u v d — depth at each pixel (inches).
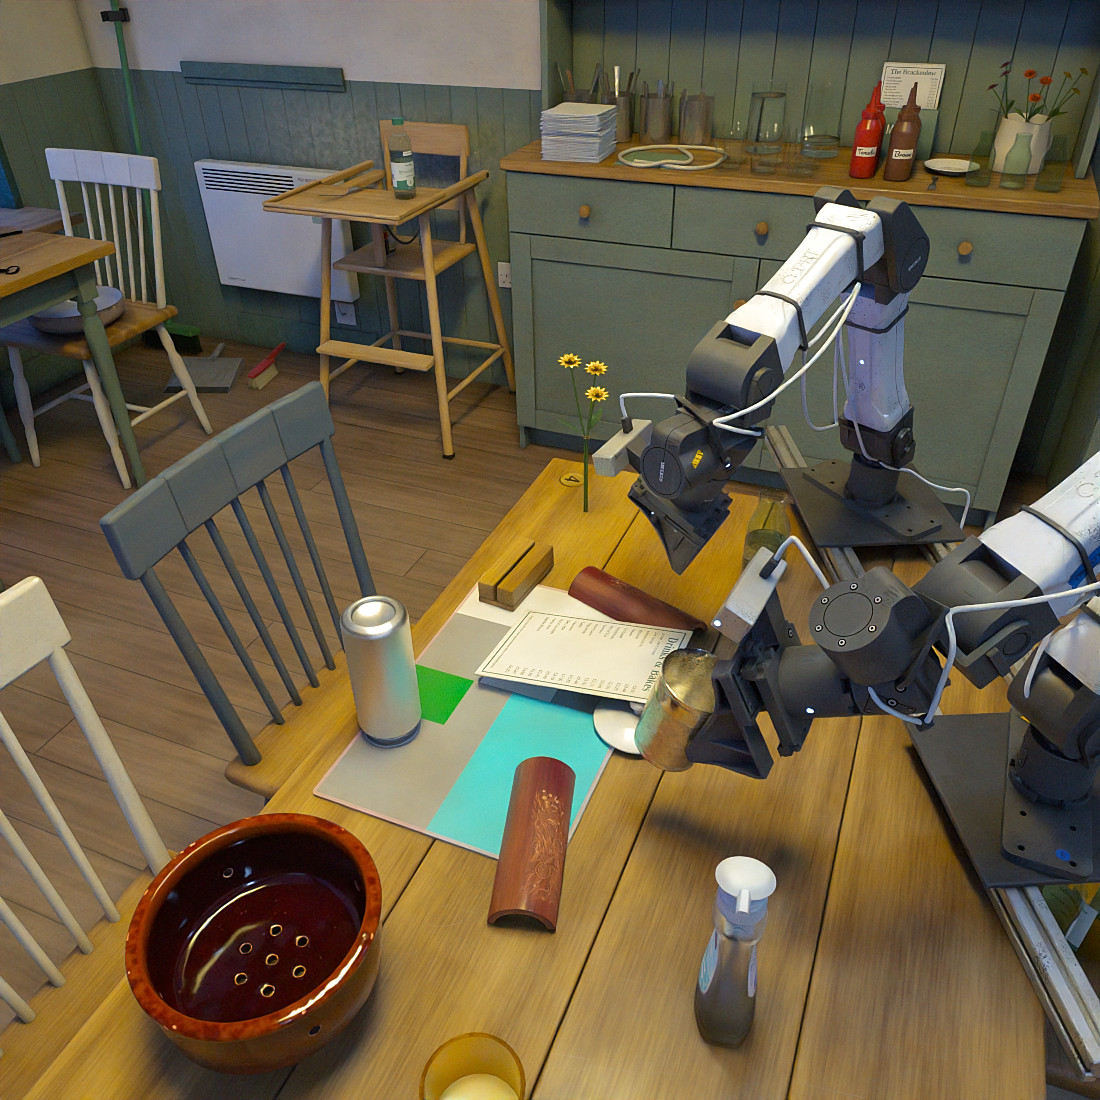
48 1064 39.13
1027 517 25.81
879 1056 27.52
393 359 112.18
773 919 31.26
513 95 111.34
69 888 66.82
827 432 101.16
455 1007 28.97
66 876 67.65
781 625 28.08
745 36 97.74
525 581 45.11
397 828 34.61
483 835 34.14
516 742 37.87
